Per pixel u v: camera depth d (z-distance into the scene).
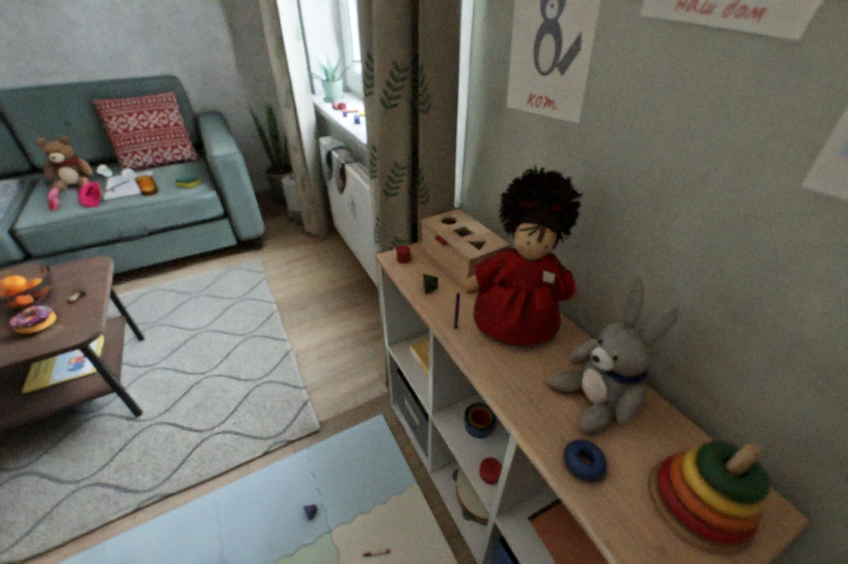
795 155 0.459
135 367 1.690
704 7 0.493
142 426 1.471
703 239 0.579
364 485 1.297
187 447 1.402
